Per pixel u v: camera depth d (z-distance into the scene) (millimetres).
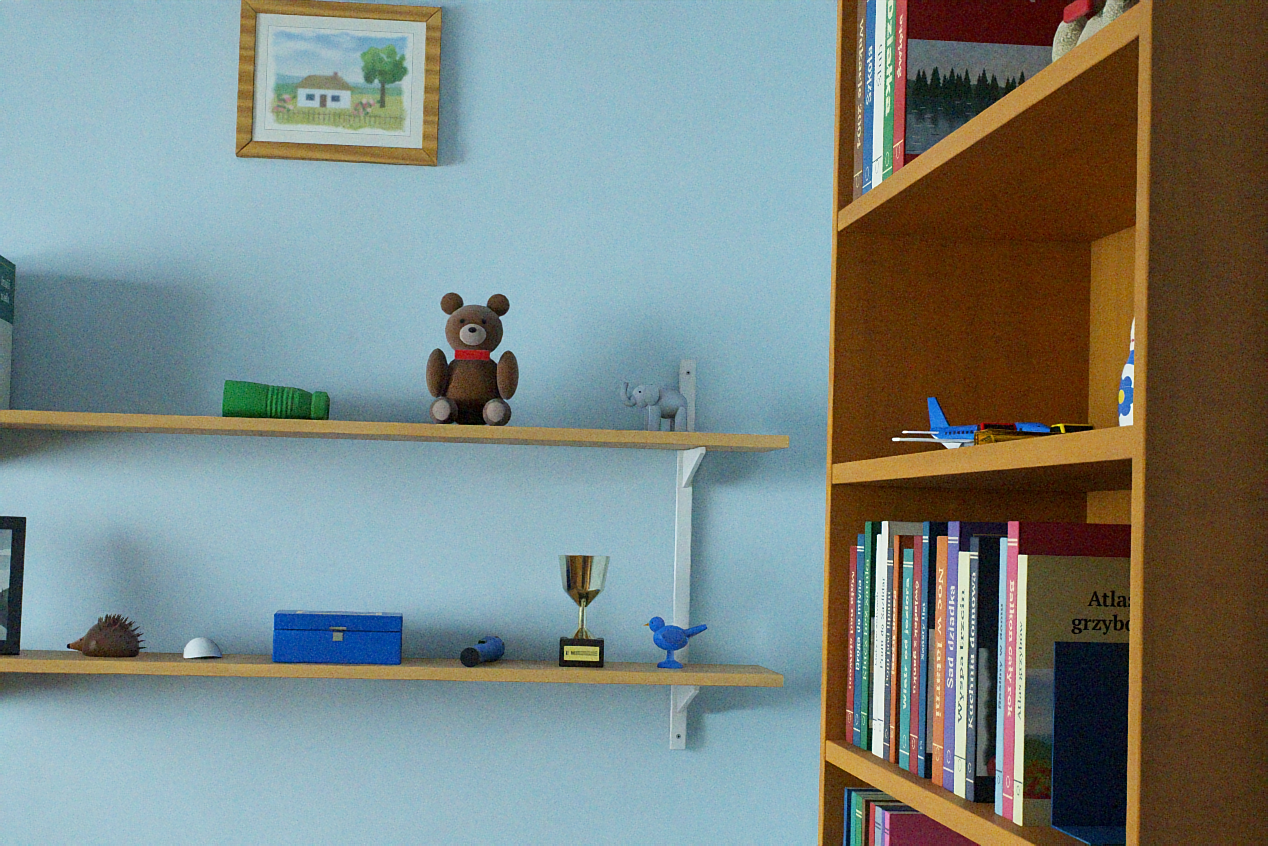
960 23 1901
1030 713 1493
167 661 2929
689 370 3226
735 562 3234
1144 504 1213
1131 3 1609
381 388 3186
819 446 3257
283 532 3160
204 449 3153
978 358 2110
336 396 3178
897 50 1925
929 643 1771
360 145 3183
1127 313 2015
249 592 3150
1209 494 1217
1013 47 1906
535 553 3201
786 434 3252
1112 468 1417
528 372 3212
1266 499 1221
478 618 3187
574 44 3243
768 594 3238
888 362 2100
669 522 3226
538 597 3198
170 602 3137
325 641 2981
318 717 3153
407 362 3192
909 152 1891
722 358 3246
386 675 2948
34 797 3102
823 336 3266
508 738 3183
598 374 3224
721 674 3001
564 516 3208
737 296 3253
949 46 1899
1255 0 1234
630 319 3233
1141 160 1233
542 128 3232
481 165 3218
